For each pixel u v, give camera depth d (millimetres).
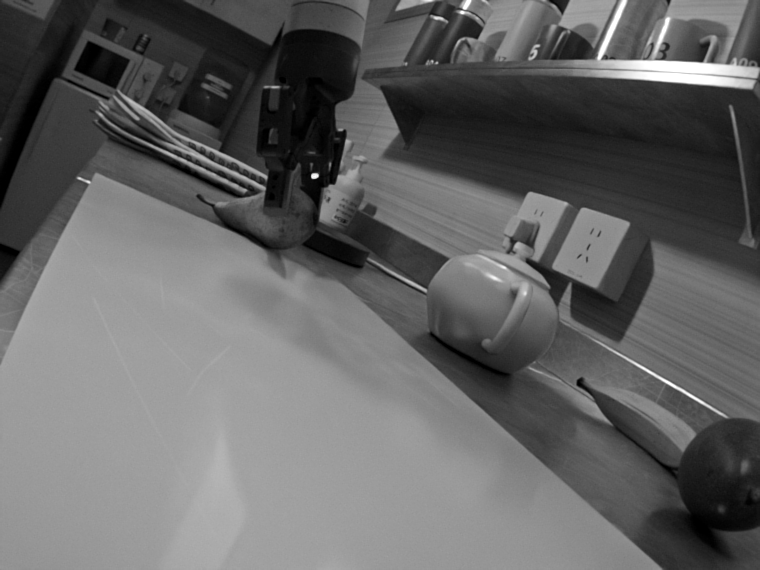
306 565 114
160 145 834
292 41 491
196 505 115
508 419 337
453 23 1023
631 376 575
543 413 407
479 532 168
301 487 146
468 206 966
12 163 2466
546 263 725
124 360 162
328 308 392
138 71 2529
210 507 117
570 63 621
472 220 942
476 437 267
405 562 133
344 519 140
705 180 590
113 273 231
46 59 2143
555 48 691
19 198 2367
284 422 181
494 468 235
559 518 211
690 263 576
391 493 168
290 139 490
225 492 126
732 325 510
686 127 561
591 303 677
